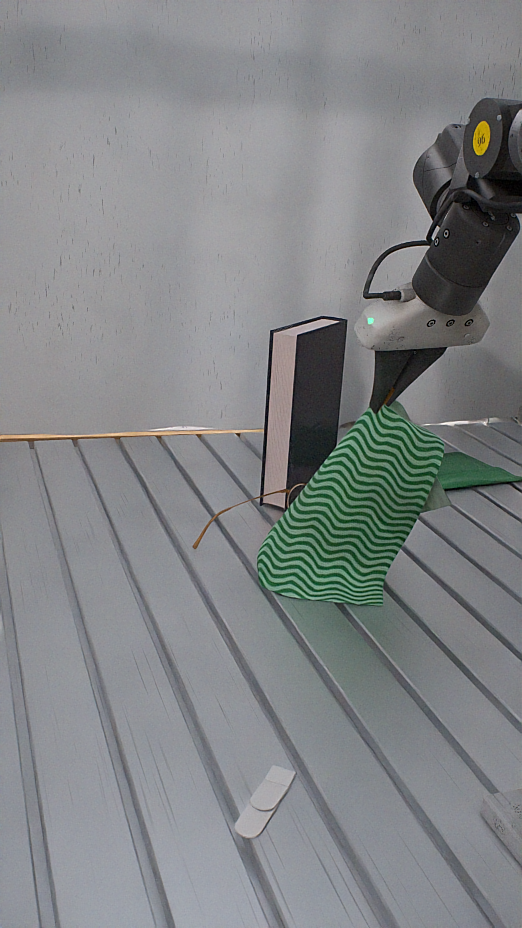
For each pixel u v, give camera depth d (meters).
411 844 0.579
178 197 1.278
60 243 1.246
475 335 0.812
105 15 1.168
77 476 1.172
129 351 1.320
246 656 0.782
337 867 0.557
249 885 0.539
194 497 1.126
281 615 0.872
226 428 1.401
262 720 0.696
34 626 0.808
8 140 1.191
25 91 1.179
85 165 1.220
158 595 0.877
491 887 0.548
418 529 1.072
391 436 0.869
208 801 0.606
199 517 1.067
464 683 0.762
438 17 1.310
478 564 0.994
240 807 0.602
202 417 1.402
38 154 1.208
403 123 1.344
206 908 0.521
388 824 0.595
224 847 0.567
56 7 1.153
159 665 0.760
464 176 0.694
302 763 0.655
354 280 1.385
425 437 0.873
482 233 0.695
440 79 1.338
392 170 1.362
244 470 1.231
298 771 0.660
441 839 0.590
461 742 0.684
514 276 1.481
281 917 0.519
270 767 0.643
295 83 1.259
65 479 1.159
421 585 0.932
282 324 1.378
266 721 0.695
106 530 1.016
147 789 0.614
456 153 0.716
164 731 0.675
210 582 0.910
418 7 1.292
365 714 0.711
